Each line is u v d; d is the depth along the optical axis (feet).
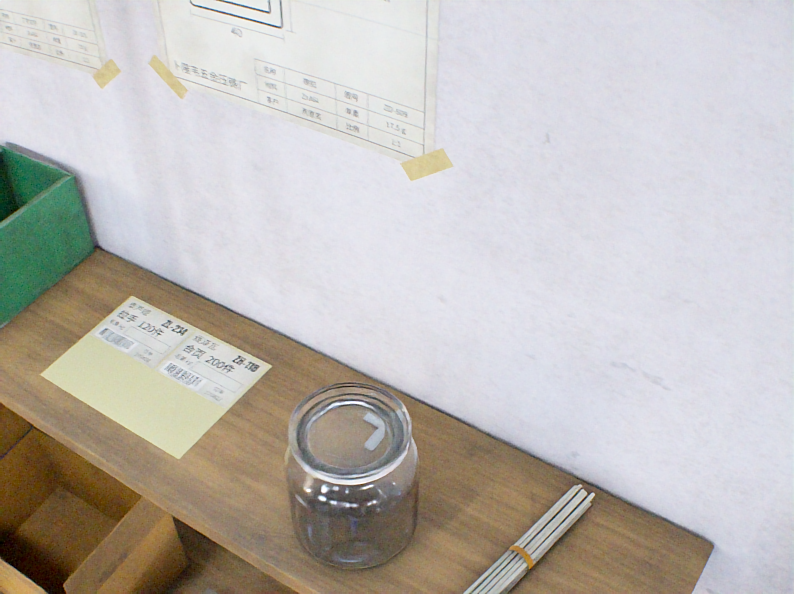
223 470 2.932
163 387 3.172
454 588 2.628
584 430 2.726
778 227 1.890
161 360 3.257
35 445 4.875
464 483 2.872
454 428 3.019
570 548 2.701
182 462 2.958
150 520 4.286
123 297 3.491
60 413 3.110
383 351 3.057
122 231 3.529
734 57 1.693
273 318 3.311
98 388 3.178
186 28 2.553
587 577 2.633
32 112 3.342
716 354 2.233
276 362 3.237
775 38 1.611
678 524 2.746
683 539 2.702
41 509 5.094
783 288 1.983
